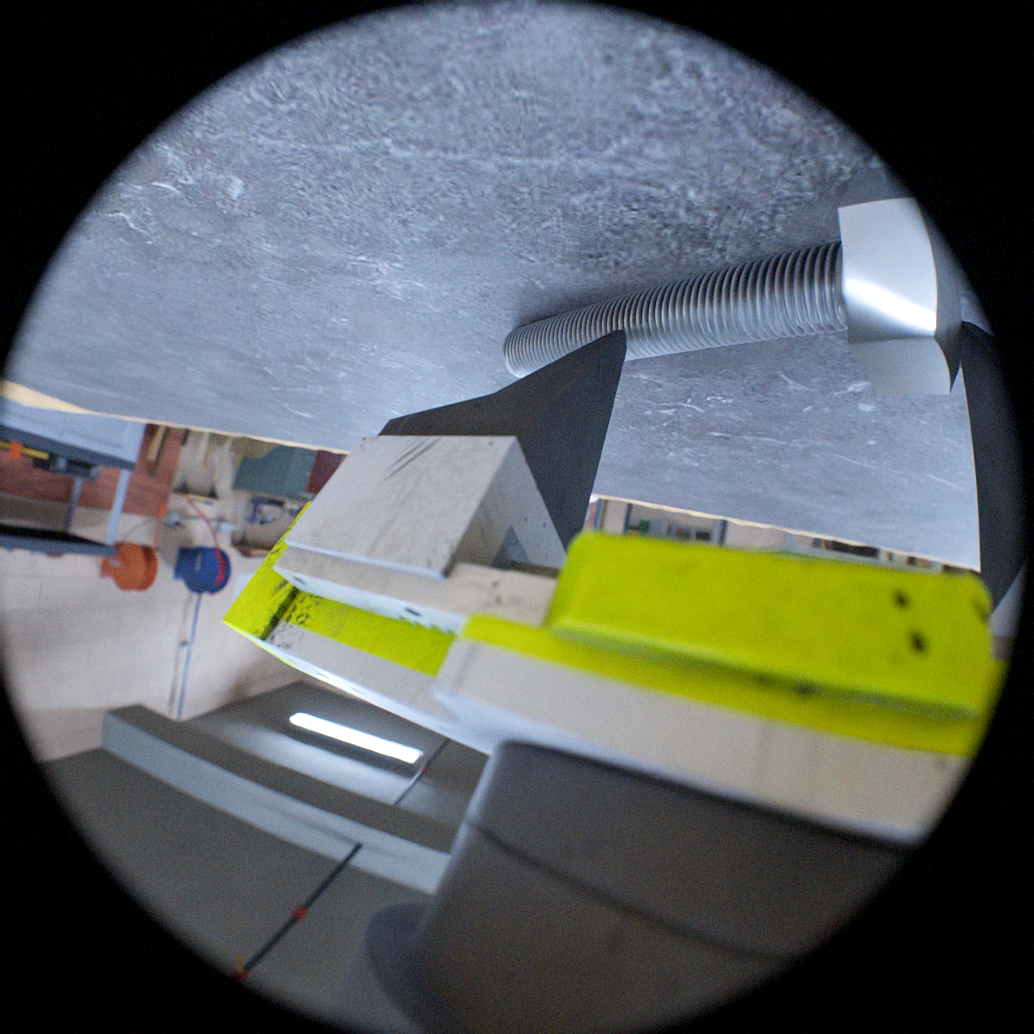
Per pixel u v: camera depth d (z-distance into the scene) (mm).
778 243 97
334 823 2353
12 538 1616
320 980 1518
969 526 268
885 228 60
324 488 87
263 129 90
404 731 4351
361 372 246
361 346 210
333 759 3475
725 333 100
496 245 122
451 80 75
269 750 3351
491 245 123
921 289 59
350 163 100
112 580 2663
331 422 379
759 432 212
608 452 302
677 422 224
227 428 509
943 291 60
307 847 2362
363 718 4442
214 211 123
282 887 2009
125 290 184
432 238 124
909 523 301
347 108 84
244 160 101
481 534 70
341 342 210
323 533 78
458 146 91
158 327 226
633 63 65
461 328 175
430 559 65
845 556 1825
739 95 65
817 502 308
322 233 129
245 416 422
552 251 120
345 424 377
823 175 75
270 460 3562
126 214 125
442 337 186
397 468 83
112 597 2677
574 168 91
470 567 63
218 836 2235
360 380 259
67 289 185
